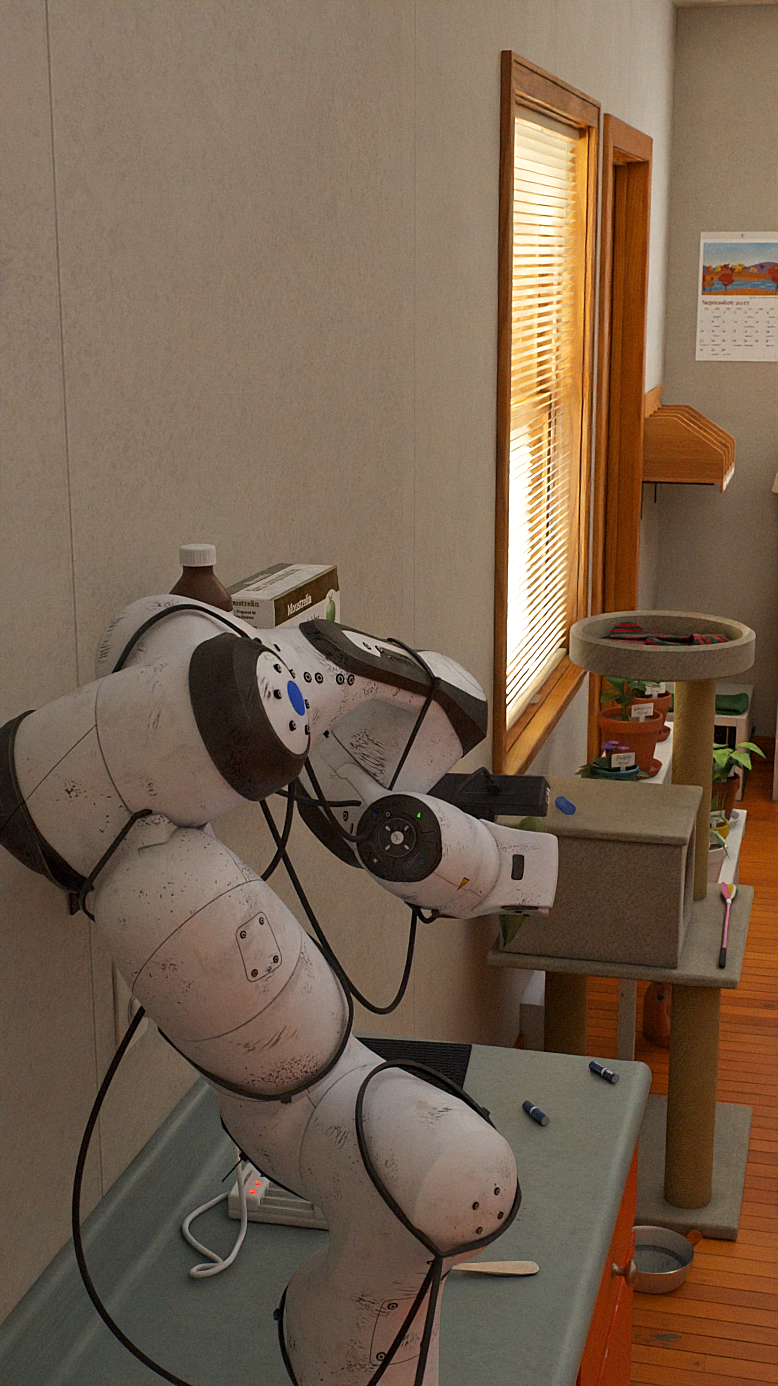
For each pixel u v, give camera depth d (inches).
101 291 59.62
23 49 53.11
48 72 54.81
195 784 41.78
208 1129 73.13
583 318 165.69
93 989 62.46
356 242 89.45
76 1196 44.20
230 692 41.26
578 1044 143.56
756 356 236.56
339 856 57.20
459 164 111.12
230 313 72.05
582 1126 76.47
